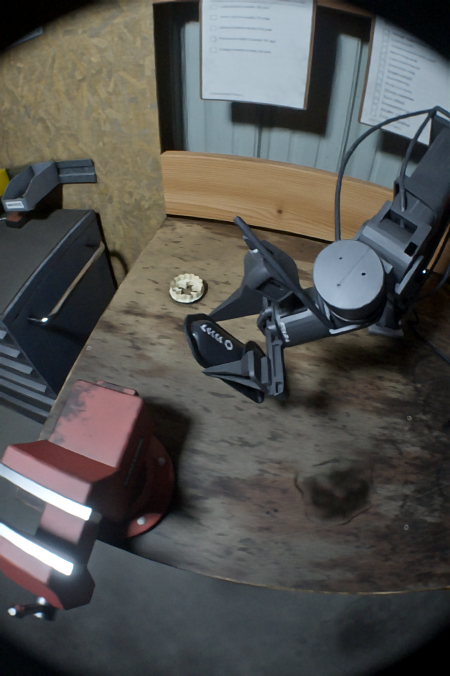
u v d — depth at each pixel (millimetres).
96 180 796
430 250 438
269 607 980
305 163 760
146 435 413
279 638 886
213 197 778
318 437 496
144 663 795
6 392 1089
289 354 590
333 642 848
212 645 872
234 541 401
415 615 861
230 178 722
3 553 206
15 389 940
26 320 687
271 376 330
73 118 636
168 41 535
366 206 678
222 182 736
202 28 412
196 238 793
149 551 388
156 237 797
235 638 894
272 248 294
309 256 760
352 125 643
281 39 406
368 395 539
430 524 391
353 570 364
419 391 542
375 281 239
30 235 784
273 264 254
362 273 245
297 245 785
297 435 499
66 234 778
